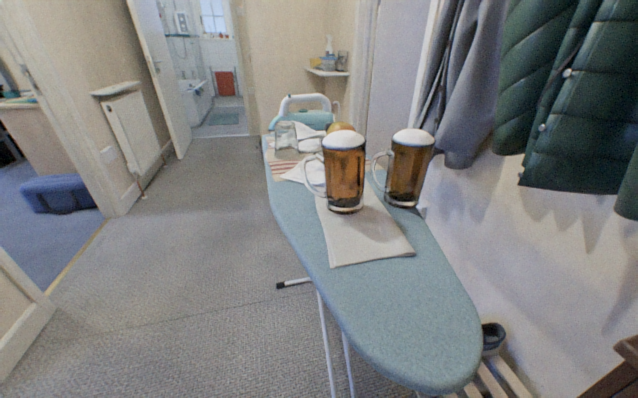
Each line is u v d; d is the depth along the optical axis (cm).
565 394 72.4
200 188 238.1
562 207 67.3
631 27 40.4
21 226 184.8
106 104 184.5
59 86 149.3
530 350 81.3
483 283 96.6
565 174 52.1
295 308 131.1
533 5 51.0
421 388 26.9
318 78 277.4
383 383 102.6
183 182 247.7
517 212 79.7
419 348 29.6
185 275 148.5
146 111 240.0
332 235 46.6
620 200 45.3
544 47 53.4
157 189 235.0
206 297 135.9
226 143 347.3
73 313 126.5
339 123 79.0
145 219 194.8
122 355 110.0
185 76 507.9
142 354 110.5
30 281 117.1
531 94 58.6
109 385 100.3
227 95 538.9
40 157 203.2
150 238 176.0
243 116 479.3
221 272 150.9
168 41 473.0
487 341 83.2
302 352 112.4
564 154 50.4
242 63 330.2
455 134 81.0
